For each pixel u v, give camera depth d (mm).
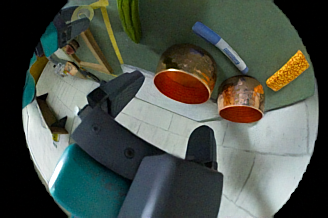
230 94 149
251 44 75
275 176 75
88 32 106
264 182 101
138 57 215
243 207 96
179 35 123
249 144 256
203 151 79
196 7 63
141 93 471
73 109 529
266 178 103
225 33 86
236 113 226
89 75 498
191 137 112
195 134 109
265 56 73
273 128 165
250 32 58
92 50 170
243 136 308
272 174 90
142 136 638
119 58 234
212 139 84
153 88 357
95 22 87
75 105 521
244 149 271
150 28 119
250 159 216
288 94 82
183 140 692
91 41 138
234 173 252
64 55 187
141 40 153
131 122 645
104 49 194
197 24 82
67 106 509
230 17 56
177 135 692
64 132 401
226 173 294
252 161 202
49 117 304
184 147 680
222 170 328
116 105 56
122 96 55
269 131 180
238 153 293
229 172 281
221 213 146
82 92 588
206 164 68
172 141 674
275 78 81
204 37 100
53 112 416
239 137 331
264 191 76
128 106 667
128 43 166
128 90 61
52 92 438
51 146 304
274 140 145
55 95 458
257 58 89
